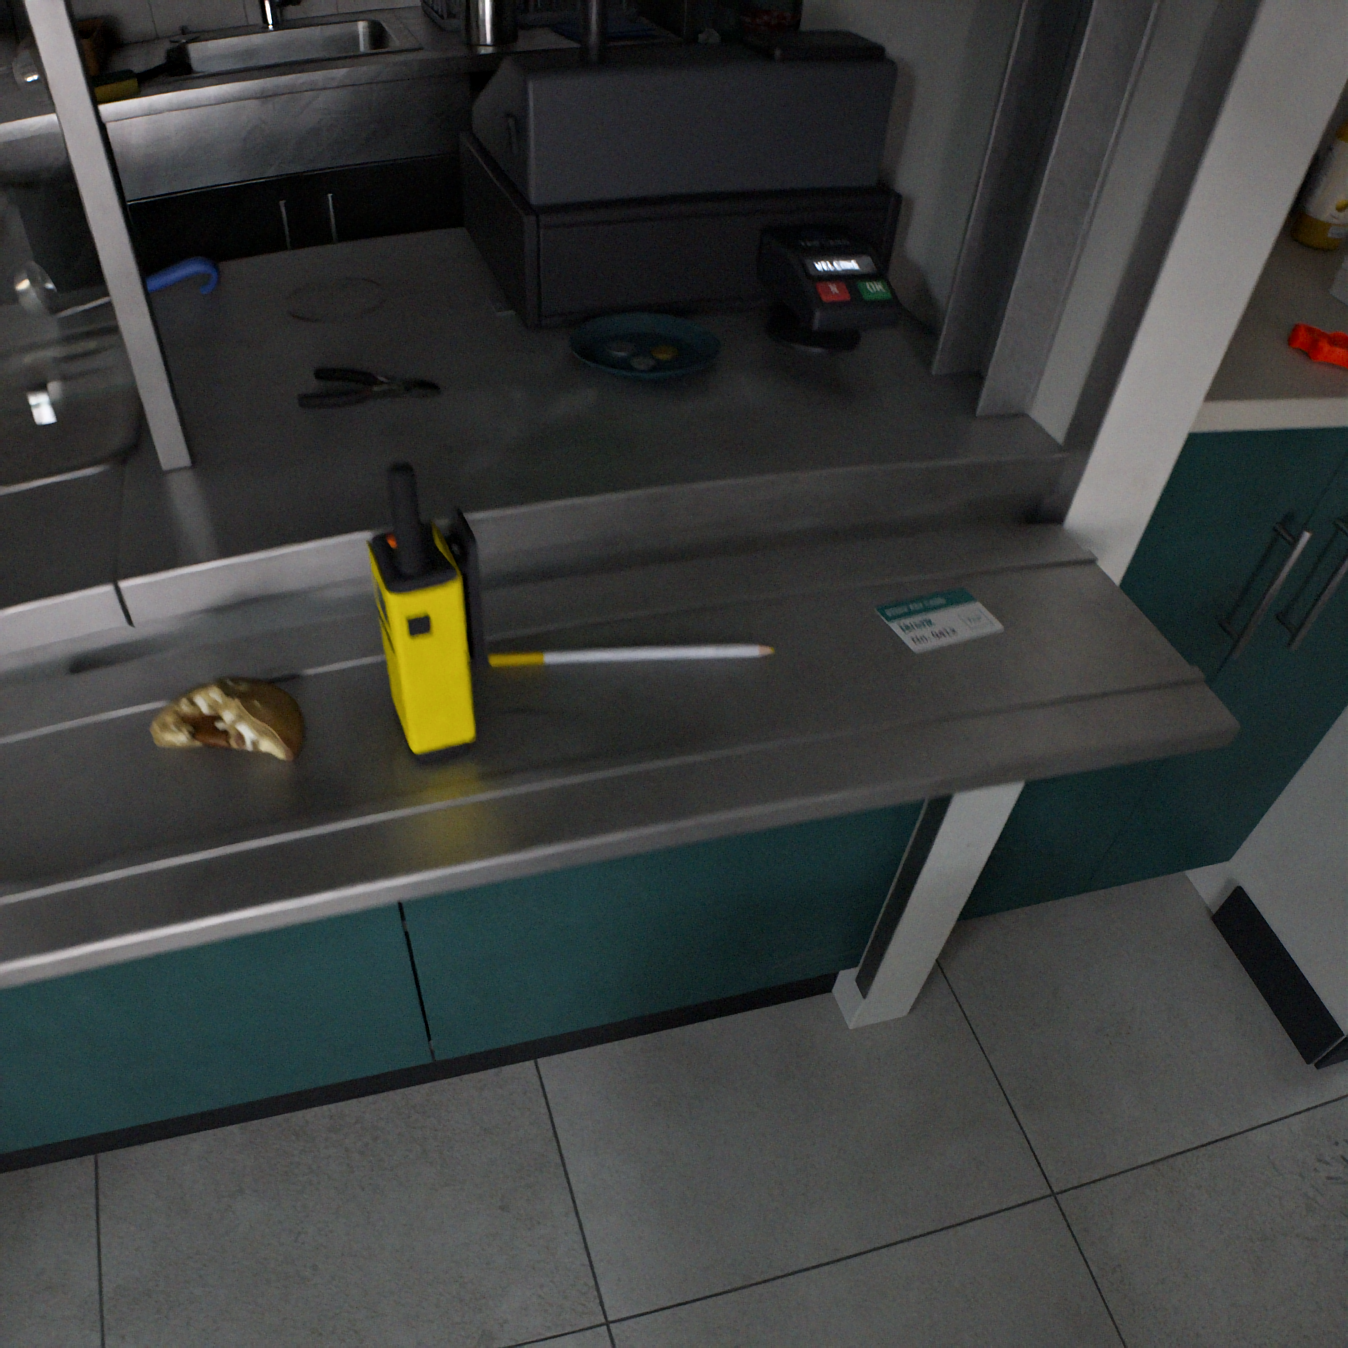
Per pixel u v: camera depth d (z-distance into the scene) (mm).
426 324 887
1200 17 511
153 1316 1280
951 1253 1303
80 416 811
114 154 1592
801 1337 1251
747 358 835
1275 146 544
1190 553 947
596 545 751
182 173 1649
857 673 675
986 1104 1421
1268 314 893
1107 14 533
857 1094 1437
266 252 1806
